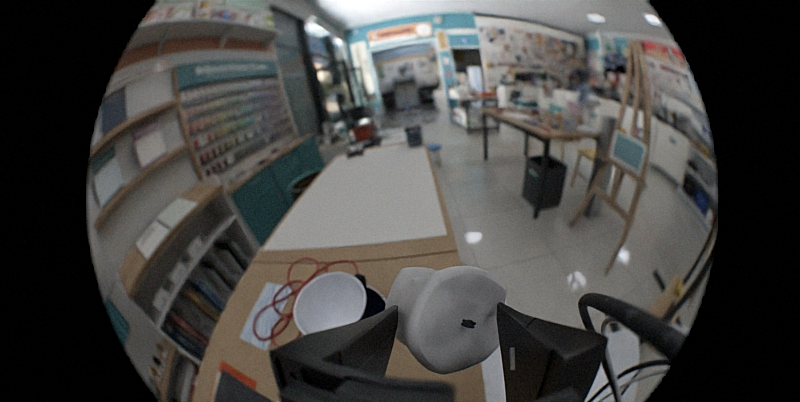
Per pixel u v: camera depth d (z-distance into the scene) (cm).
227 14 78.5
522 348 5.7
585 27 335.3
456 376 18.1
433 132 451.8
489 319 10.3
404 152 96.9
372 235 47.1
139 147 40.0
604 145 93.6
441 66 632.4
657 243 62.7
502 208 168.5
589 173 183.1
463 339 9.5
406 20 534.4
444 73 647.0
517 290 98.9
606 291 69.1
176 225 65.0
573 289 83.4
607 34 271.9
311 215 60.9
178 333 41.8
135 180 37.6
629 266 70.4
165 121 66.4
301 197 75.2
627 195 126.4
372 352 7.4
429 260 37.4
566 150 253.5
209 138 121.6
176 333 40.0
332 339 6.0
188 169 100.7
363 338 6.9
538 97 518.8
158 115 56.3
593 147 249.4
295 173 225.8
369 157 100.9
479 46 573.5
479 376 17.3
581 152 141.0
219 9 64.5
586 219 125.7
